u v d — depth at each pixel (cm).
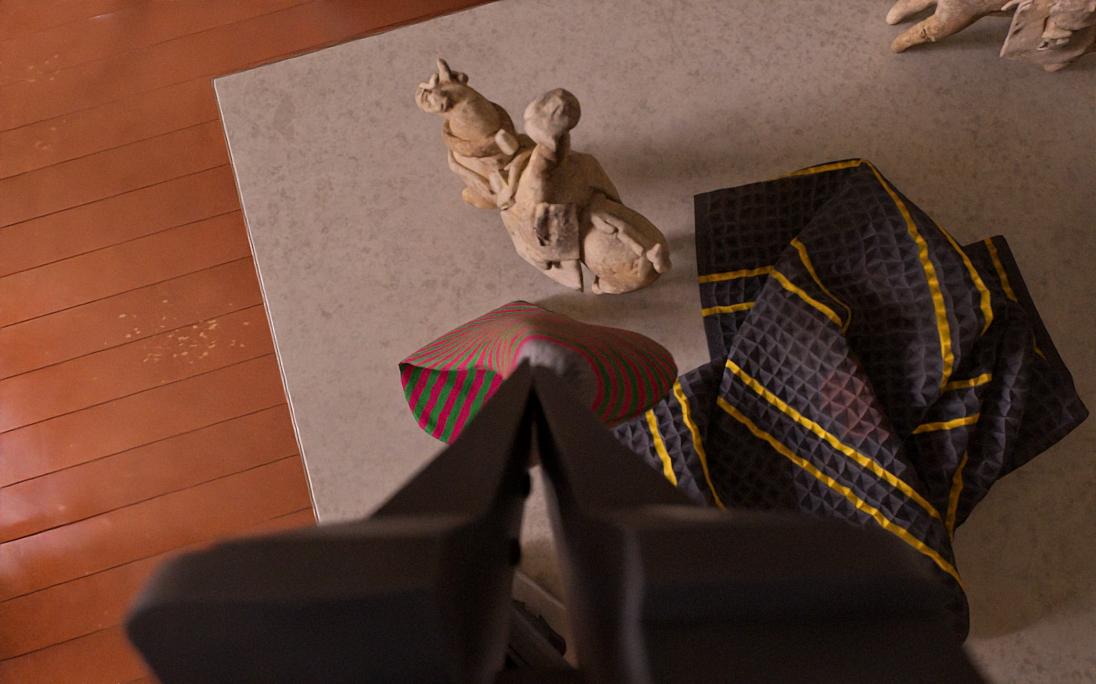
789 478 31.3
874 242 31.4
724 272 34.3
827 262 32.3
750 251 34.2
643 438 31.5
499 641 8.8
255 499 109.4
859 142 36.2
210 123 120.0
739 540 5.0
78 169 118.7
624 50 37.1
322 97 36.8
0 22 123.3
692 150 36.2
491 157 27.6
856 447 30.4
